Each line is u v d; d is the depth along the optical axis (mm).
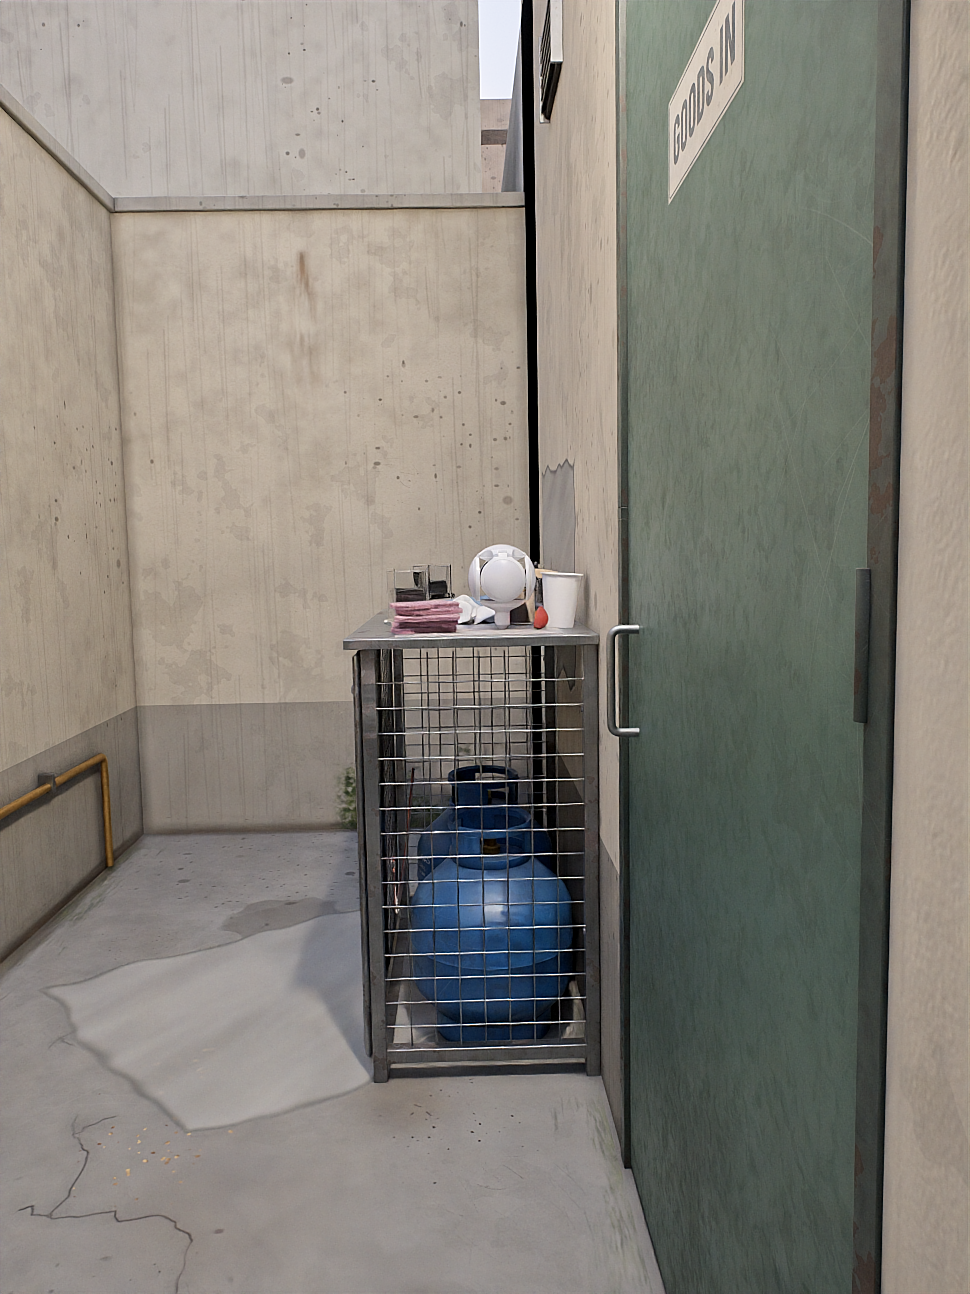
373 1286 1315
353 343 3319
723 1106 969
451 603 1810
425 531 3387
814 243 676
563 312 2196
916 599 524
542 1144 1621
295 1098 1770
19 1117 1728
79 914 2701
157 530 3365
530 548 3373
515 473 3375
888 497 547
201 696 3425
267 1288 1315
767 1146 827
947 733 493
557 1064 1871
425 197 3258
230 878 2979
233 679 3422
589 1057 1822
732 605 899
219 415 3332
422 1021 2051
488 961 1847
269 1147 1627
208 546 3375
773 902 797
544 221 2604
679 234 1079
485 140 6135
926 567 512
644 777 1357
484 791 2302
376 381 3333
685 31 1032
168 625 3398
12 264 2529
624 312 1422
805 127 688
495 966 1848
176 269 3281
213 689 3424
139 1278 1338
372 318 3312
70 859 2820
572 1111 1714
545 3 2454
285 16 3399
